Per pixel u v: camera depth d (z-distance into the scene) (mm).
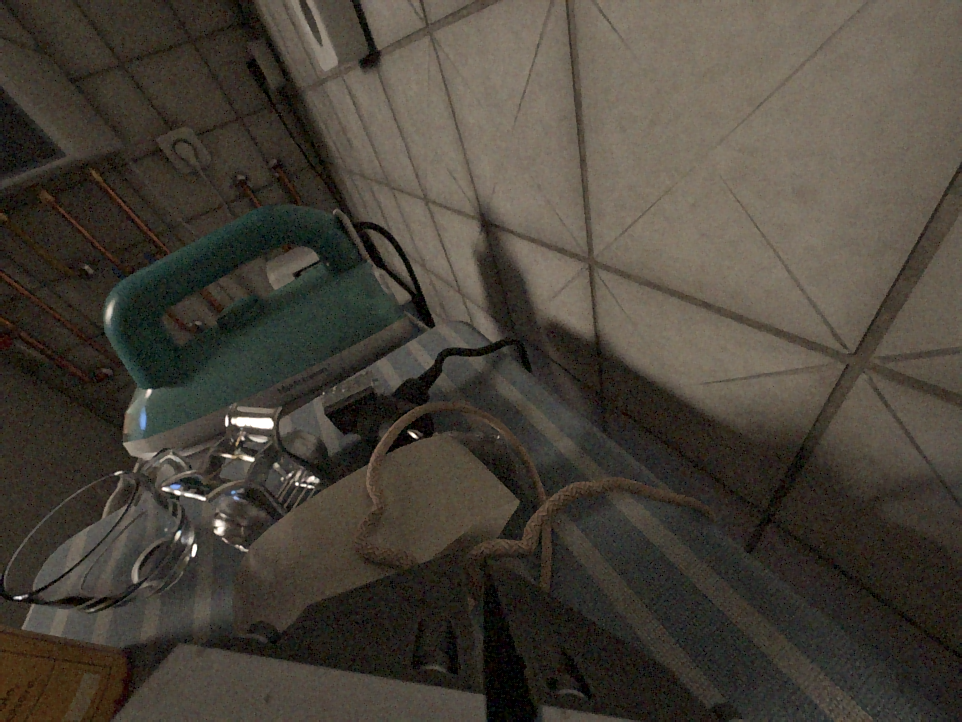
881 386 145
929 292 118
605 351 305
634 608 142
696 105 146
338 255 307
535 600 89
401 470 141
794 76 117
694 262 186
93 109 758
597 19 161
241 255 276
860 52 103
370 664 54
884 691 110
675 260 196
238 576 124
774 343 173
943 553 160
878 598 205
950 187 104
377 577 111
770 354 178
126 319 259
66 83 701
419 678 53
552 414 219
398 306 320
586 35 169
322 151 933
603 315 279
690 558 148
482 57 236
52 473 827
